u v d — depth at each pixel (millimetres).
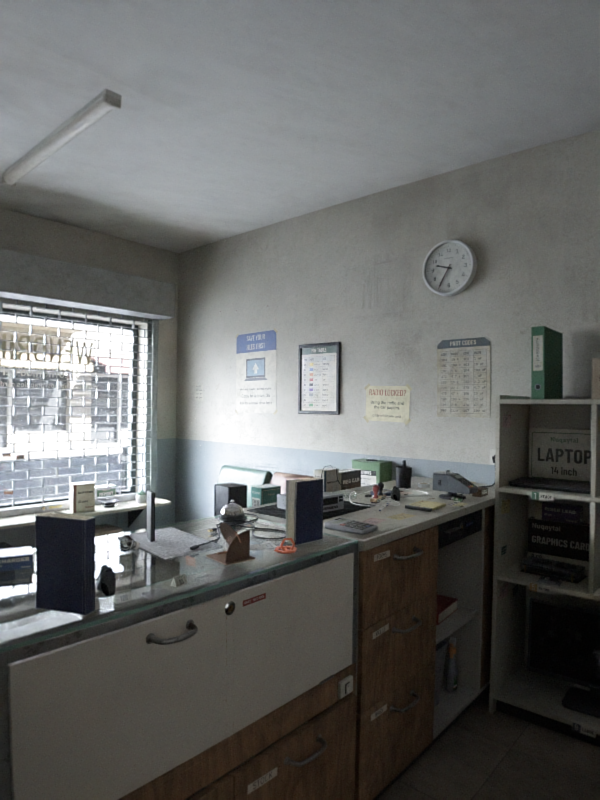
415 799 1723
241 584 1201
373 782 1583
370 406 3191
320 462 3445
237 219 3695
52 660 872
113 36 1802
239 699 1191
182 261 4500
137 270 4235
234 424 4012
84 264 3898
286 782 1286
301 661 1353
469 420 2773
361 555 1541
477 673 2232
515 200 2624
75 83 2079
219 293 4161
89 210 3518
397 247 3085
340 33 1788
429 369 2935
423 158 2727
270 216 3630
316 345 3464
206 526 1770
